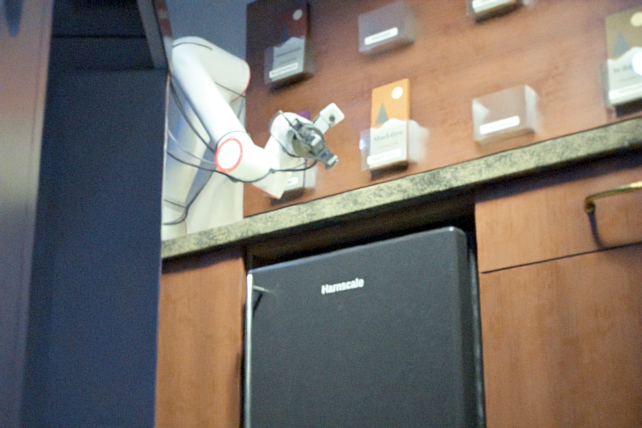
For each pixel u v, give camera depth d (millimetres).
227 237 2155
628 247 1662
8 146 585
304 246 2112
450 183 1867
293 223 2060
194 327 2177
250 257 2159
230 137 2388
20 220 613
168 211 2691
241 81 2735
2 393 573
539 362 1704
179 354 2183
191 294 2205
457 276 1818
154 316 1261
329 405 1900
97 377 1237
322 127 2365
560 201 1753
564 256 1725
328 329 1943
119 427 1220
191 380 2146
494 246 1806
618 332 1637
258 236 2116
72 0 1225
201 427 2099
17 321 607
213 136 2436
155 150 1326
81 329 1253
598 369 1642
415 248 1873
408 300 1855
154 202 1305
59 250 1282
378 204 1950
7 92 582
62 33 1381
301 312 1990
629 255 1658
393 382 1832
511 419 1709
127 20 1351
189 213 2971
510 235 1793
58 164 1322
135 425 1221
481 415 1791
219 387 2096
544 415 1676
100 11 1328
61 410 1223
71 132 1330
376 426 1830
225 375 2095
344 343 1914
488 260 1807
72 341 1249
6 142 581
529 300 1742
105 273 1275
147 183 1312
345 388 1888
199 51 2620
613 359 1631
